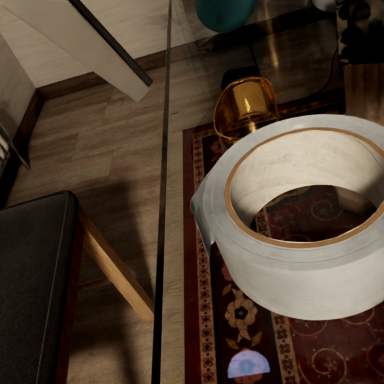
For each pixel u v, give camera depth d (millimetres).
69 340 705
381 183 235
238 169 248
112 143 1786
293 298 209
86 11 83
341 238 195
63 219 785
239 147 261
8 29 1992
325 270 188
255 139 261
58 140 1927
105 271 975
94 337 1161
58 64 2118
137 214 1446
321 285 196
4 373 584
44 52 2073
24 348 603
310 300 206
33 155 1900
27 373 578
